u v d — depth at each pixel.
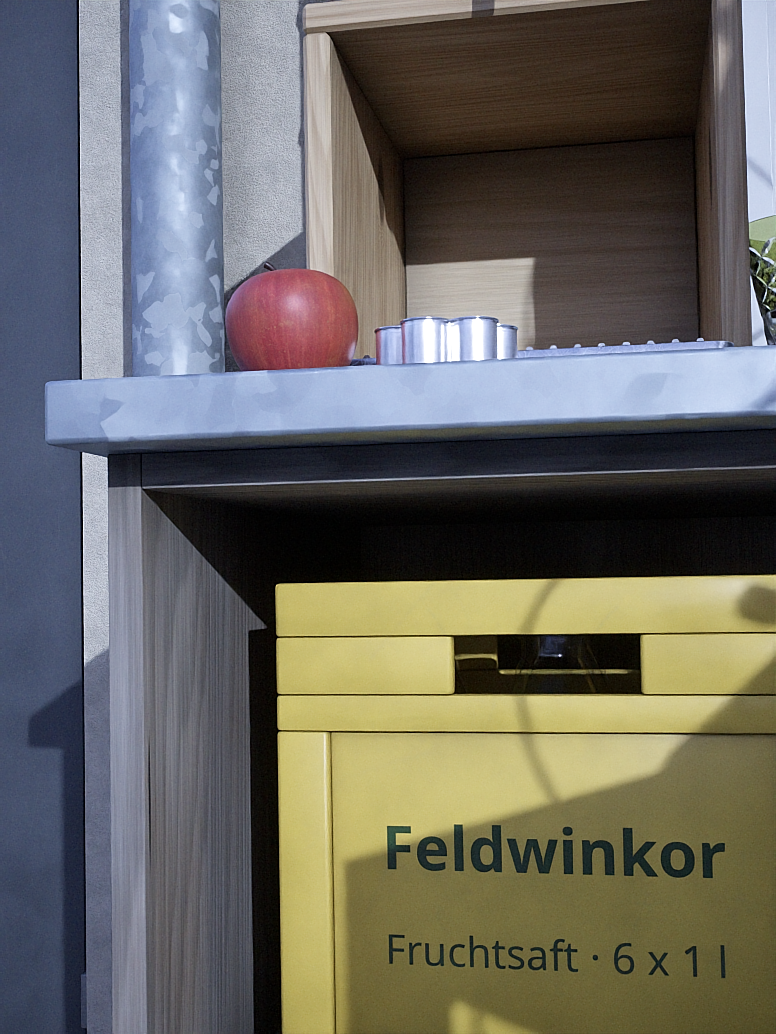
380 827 0.719
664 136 1.078
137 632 0.645
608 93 0.980
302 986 0.719
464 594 0.709
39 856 1.265
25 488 1.283
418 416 0.572
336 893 0.722
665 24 0.859
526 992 0.699
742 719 0.677
